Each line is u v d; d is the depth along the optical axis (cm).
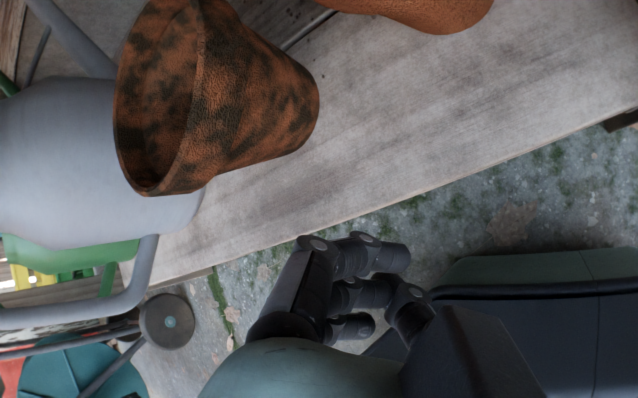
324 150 25.0
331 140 24.6
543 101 15.4
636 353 12.4
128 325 107.6
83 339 62.8
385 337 29.8
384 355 27.4
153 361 117.6
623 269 19.0
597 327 15.7
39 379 51.5
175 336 79.2
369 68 22.1
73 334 84.6
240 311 72.7
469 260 34.0
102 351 68.7
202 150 15.5
